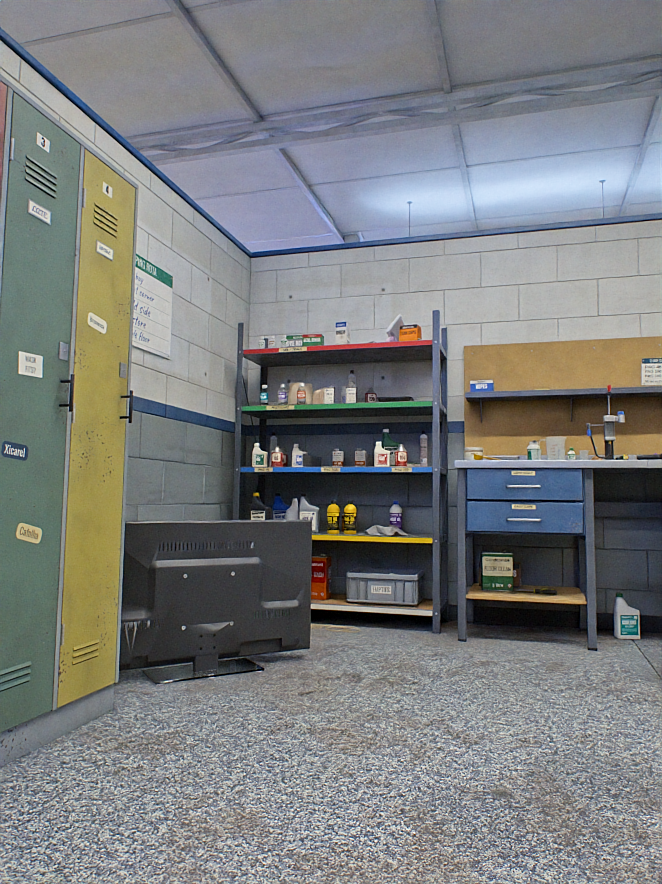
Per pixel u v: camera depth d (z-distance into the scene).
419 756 1.828
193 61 4.600
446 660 2.915
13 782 1.633
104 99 5.055
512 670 2.758
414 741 1.940
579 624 3.684
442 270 4.089
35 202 1.853
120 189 2.246
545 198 6.628
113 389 2.192
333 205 6.844
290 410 3.858
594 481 3.738
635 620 3.415
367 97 4.990
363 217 7.129
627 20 4.158
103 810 1.494
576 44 4.383
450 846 1.357
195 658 2.626
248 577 2.759
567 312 3.863
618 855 1.330
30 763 1.749
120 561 2.216
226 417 4.063
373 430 4.114
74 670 1.984
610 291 3.809
